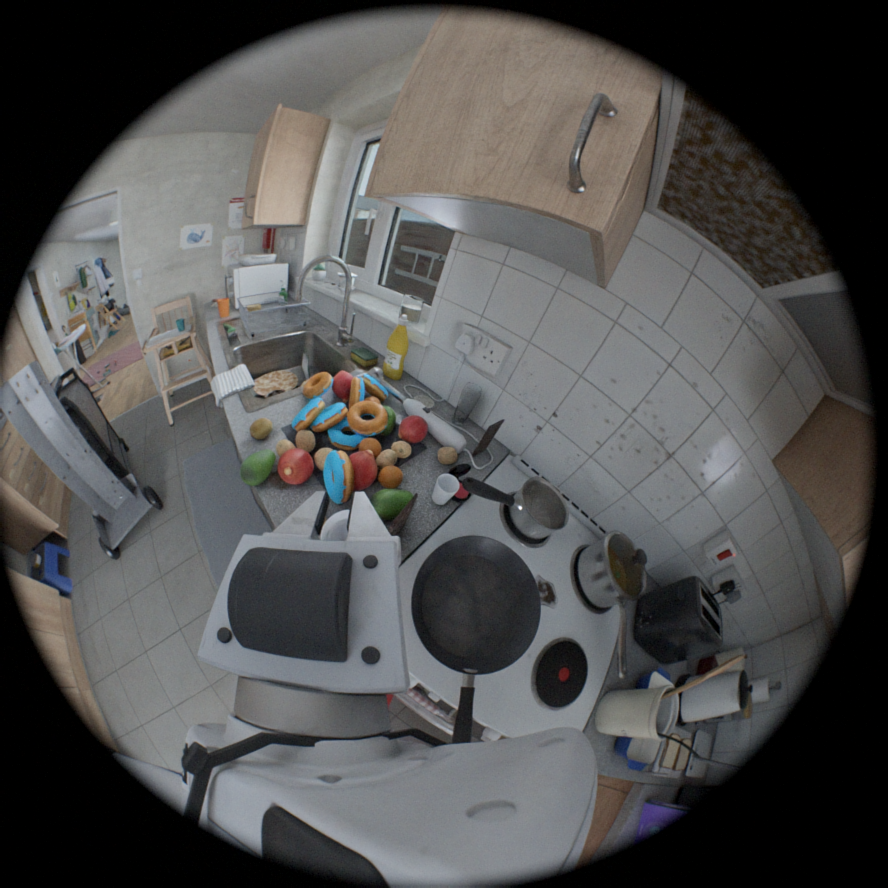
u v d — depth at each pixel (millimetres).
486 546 402
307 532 113
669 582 427
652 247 212
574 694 230
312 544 86
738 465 231
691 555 362
